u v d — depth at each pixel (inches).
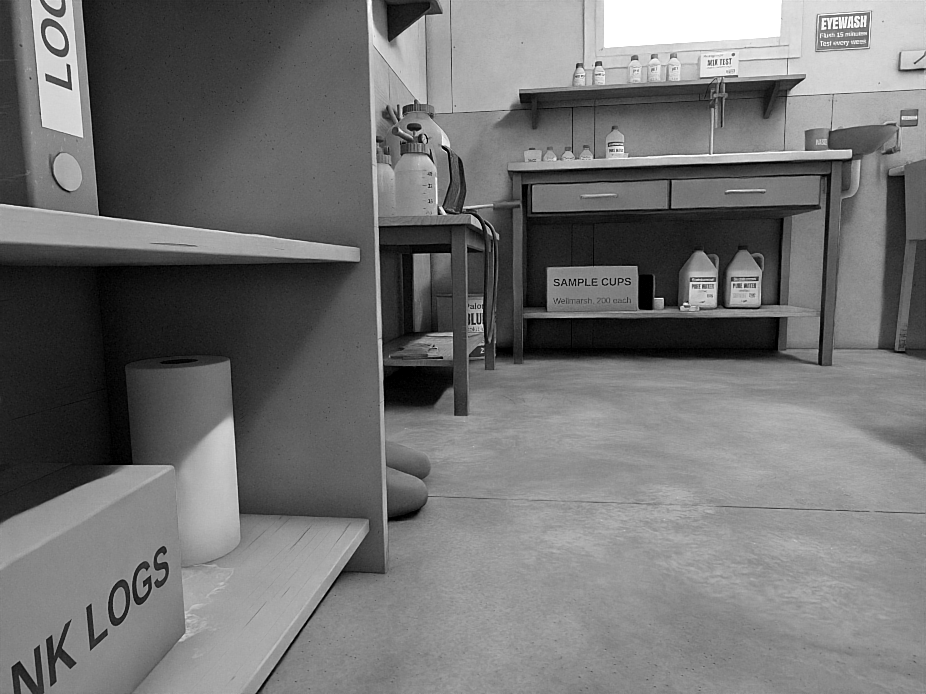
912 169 109.87
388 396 82.11
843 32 116.03
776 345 122.63
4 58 14.73
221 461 28.69
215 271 32.86
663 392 82.01
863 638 27.11
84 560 17.34
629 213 104.22
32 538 16.00
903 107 116.24
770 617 28.85
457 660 26.00
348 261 30.33
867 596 30.56
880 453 53.86
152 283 33.42
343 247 29.13
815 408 71.39
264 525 32.57
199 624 23.39
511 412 71.69
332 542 30.38
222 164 32.14
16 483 20.28
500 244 129.10
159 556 21.08
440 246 102.11
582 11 121.78
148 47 31.95
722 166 101.00
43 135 15.36
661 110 121.94
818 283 121.75
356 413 32.73
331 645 27.19
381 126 89.73
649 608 29.77
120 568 18.95
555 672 25.13
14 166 15.02
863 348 122.01
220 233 18.27
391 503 40.57
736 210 101.93
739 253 112.20
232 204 32.32
